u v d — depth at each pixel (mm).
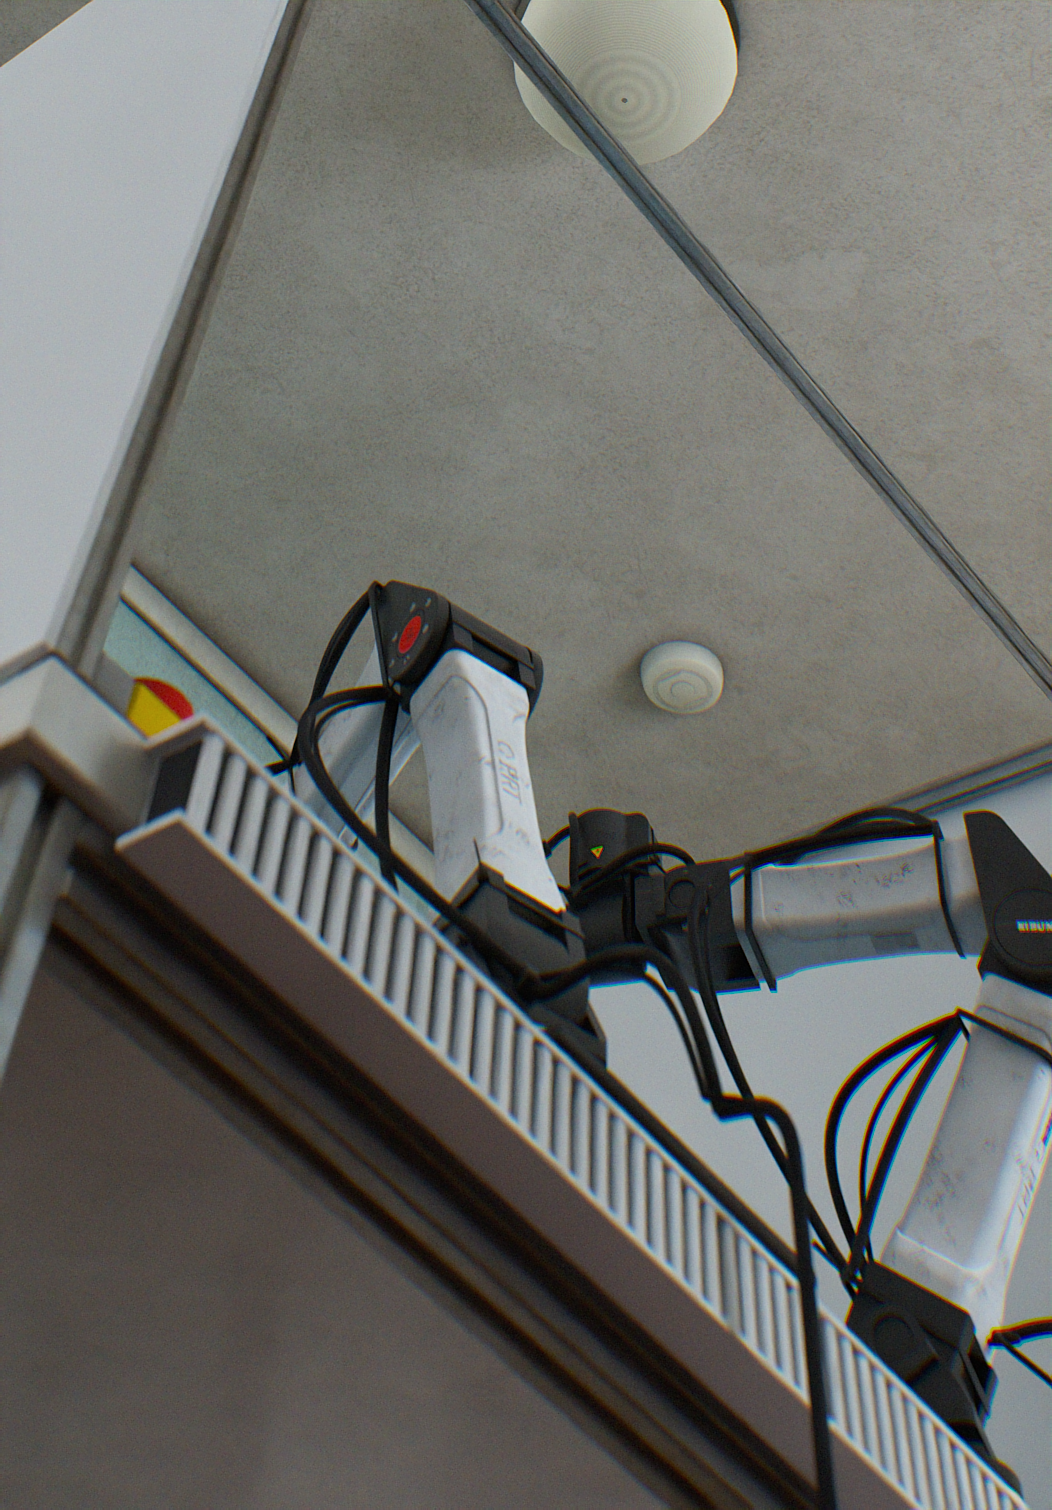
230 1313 770
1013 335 2447
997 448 2546
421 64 2351
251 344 2623
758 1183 1607
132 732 648
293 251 2529
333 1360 778
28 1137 726
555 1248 709
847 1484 744
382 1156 658
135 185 978
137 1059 692
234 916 622
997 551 2638
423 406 2641
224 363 2647
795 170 2361
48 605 654
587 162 2395
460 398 2624
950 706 2803
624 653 2838
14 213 1104
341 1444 810
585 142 1434
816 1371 688
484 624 1191
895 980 1660
